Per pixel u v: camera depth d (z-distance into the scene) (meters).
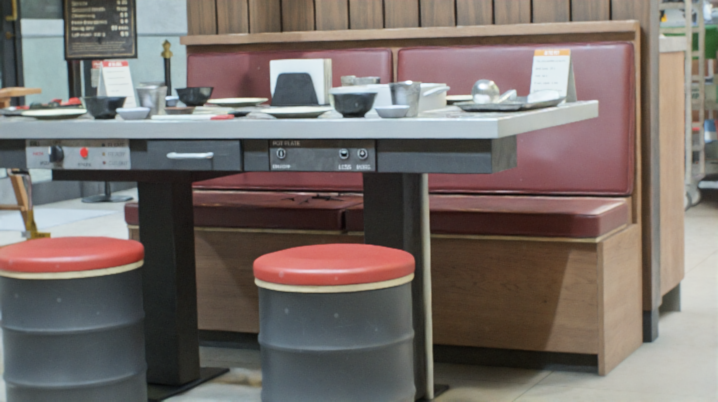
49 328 3.349
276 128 3.257
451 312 4.038
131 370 3.451
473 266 3.996
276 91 4.001
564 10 4.262
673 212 4.625
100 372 3.385
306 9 4.611
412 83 3.231
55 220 7.855
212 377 3.977
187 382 3.889
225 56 4.672
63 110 3.714
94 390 3.381
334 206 4.141
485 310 3.995
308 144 3.241
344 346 3.054
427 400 3.651
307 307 3.054
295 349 3.073
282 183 4.577
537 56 3.734
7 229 7.525
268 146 3.284
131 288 3.445
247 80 4.633
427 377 3.631
